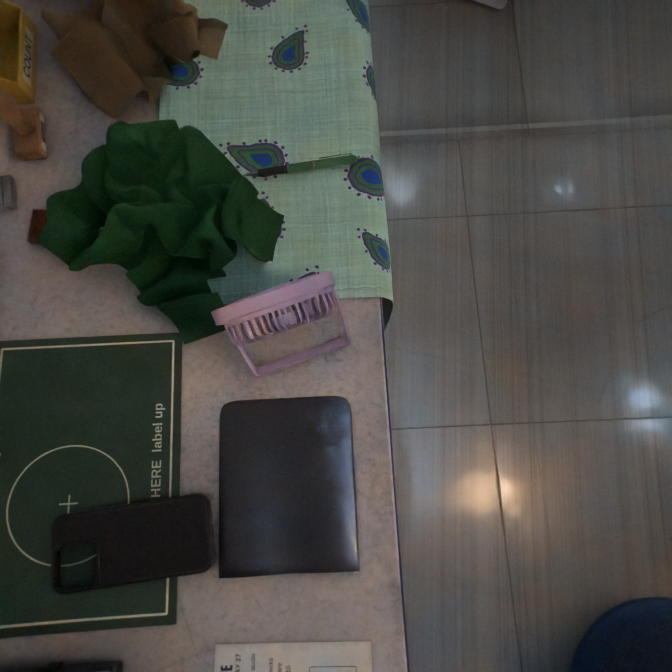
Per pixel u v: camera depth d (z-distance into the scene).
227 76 0.624
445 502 1.261
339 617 0.494
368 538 0.510
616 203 1.431
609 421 1.301
